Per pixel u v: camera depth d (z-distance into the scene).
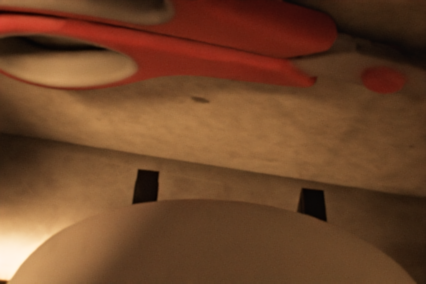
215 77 0.288
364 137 0.336
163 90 0.329
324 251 0.171
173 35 0.272
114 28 0.279
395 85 0.276
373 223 0.361
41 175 0.367
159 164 0.370
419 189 0.366
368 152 0.345
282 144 0.351
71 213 0.361
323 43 0.267
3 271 0.352
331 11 0.272
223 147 0.361
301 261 0.167
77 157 0.370
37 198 0.364
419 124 0.321
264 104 0.326
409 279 0.182
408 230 0.361
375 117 0.322
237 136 0.351
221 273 0.161
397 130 0.327
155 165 0.370
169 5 0.258
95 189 0.365
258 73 0.282
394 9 0.266
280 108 0.327
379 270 0.175
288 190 0.366
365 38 0.281
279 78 0.283
